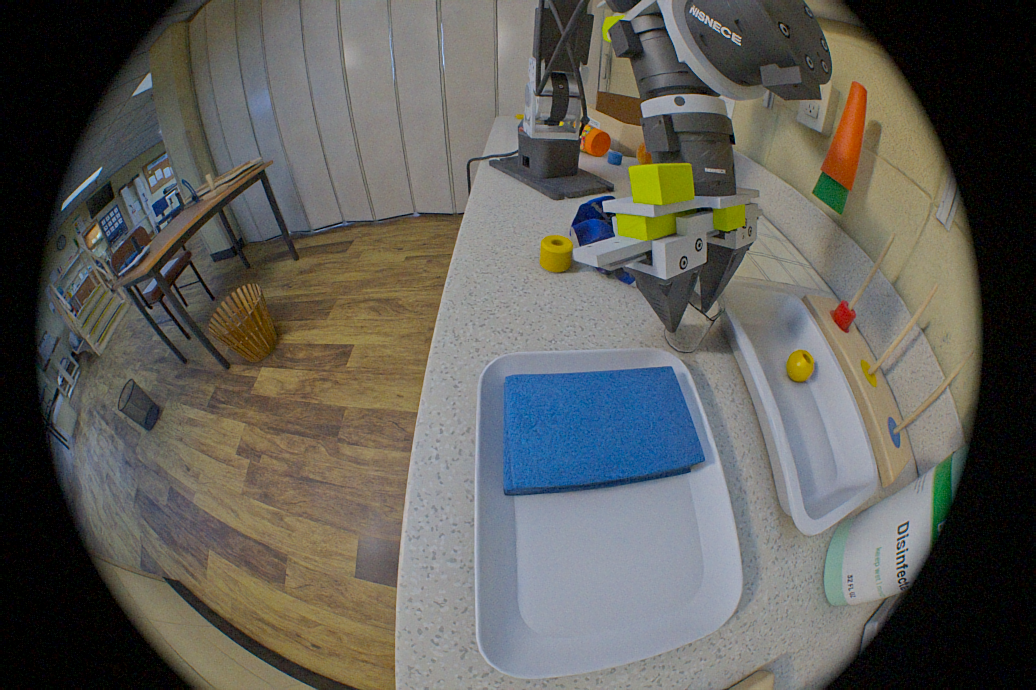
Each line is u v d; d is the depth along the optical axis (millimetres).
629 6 87
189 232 752
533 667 79
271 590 507
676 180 119
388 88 1264
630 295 264
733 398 189
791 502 102
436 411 190
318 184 1691
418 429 181
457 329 237
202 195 982
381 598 582
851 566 52
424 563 126
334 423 962
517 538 135
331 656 402
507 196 406
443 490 156
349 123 1366
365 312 1339
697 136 118
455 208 1904
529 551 130
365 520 745
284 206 1781
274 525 673
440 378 207
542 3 197
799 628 54
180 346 1188
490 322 242
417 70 1185
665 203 121
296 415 970
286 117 1231
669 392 170
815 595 67
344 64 1051
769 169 413
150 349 1159
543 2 196
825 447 143
